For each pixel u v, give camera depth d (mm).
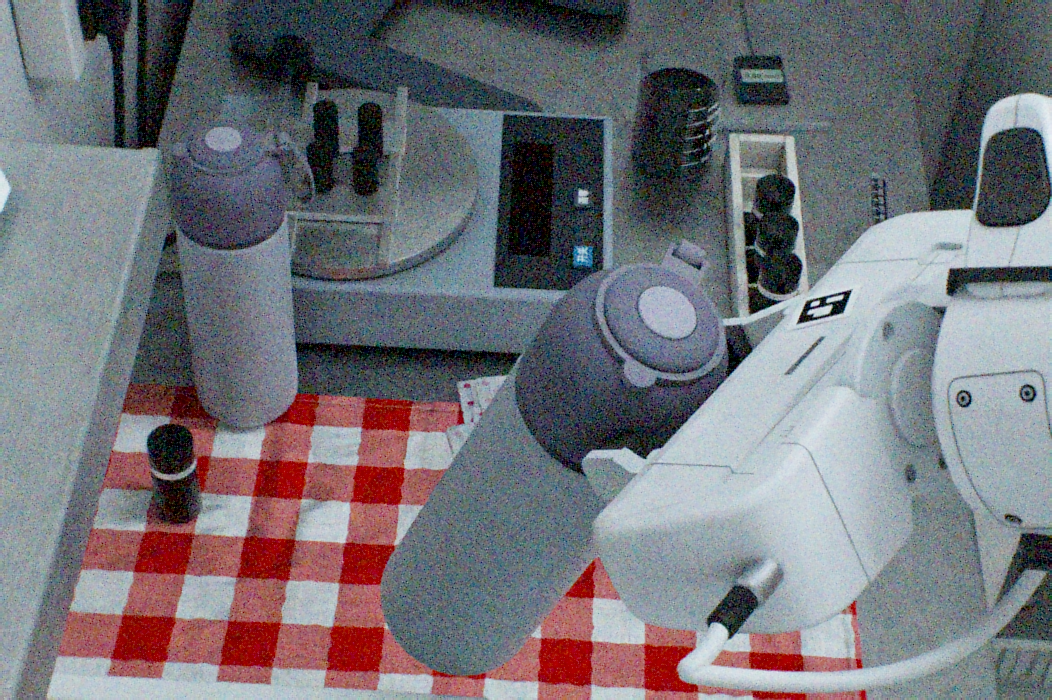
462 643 802
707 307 680
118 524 1278
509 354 1397
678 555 578
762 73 1603
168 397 1354
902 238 691
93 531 1273
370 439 1336
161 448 1231
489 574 759
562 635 1232
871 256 689
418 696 801
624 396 662
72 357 551
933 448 627
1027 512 562
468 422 1347
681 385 666
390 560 831
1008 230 569
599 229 1387
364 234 1353
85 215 590
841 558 576
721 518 563
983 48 1830
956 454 564
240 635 1223
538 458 699
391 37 1637
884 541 592
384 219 1356
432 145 1420
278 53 1442
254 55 1596
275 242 1217
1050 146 569
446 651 810
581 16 1668
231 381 1290
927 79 1913
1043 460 545
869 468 588
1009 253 565
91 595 1239
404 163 1405
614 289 670
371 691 802
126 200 595
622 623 1240
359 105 1446
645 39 1650
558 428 684
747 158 1530
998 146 580
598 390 664
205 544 1270
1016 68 1698
